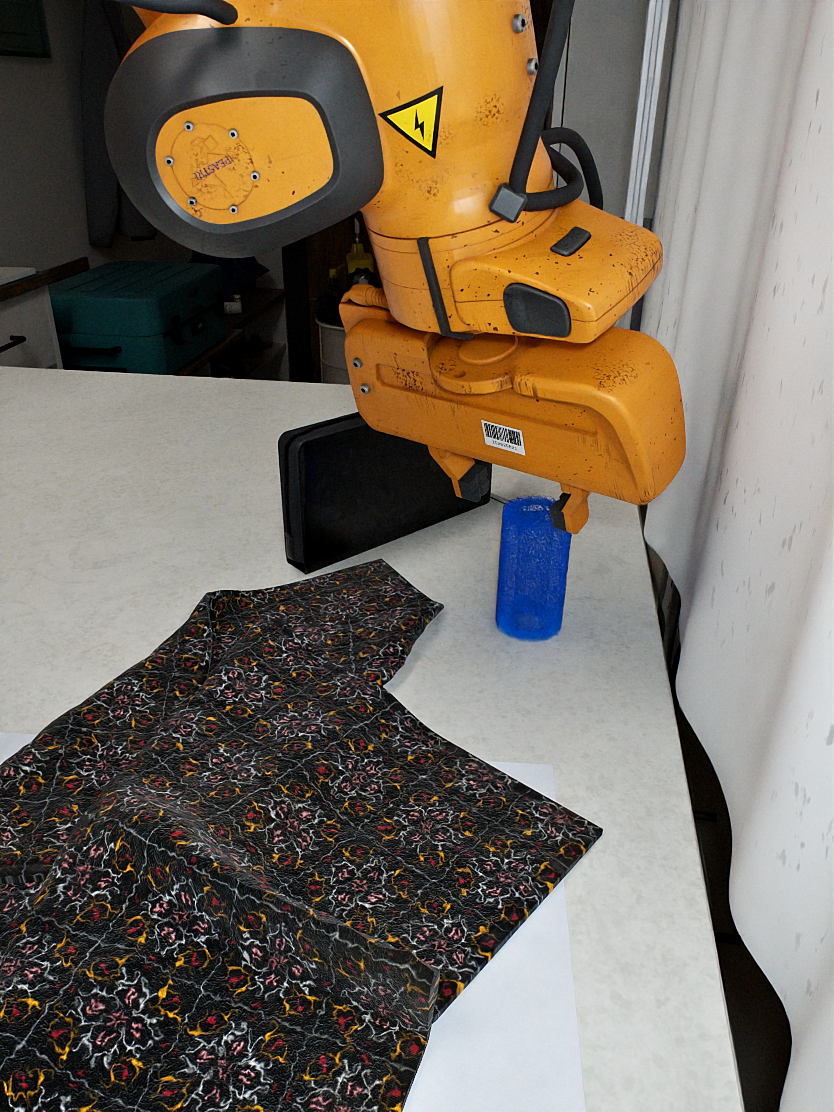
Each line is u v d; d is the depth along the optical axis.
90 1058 0.303
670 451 0.413
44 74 2.312
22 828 0.400
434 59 0.312
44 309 1.861
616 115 1.495
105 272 2.311
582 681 0.518
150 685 0.489
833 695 0.286
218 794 0.406
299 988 0.332
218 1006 0.327
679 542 0.611
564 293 0.348
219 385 1.028
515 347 0.434
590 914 0.371
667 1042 0.321
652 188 1.542
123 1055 0.307
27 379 1.044
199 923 0.348
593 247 0.364
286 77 0.307
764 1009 0.718
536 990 0.339
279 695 0.482
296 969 0.333
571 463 0.434
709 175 0.541
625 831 0.413
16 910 0.364
